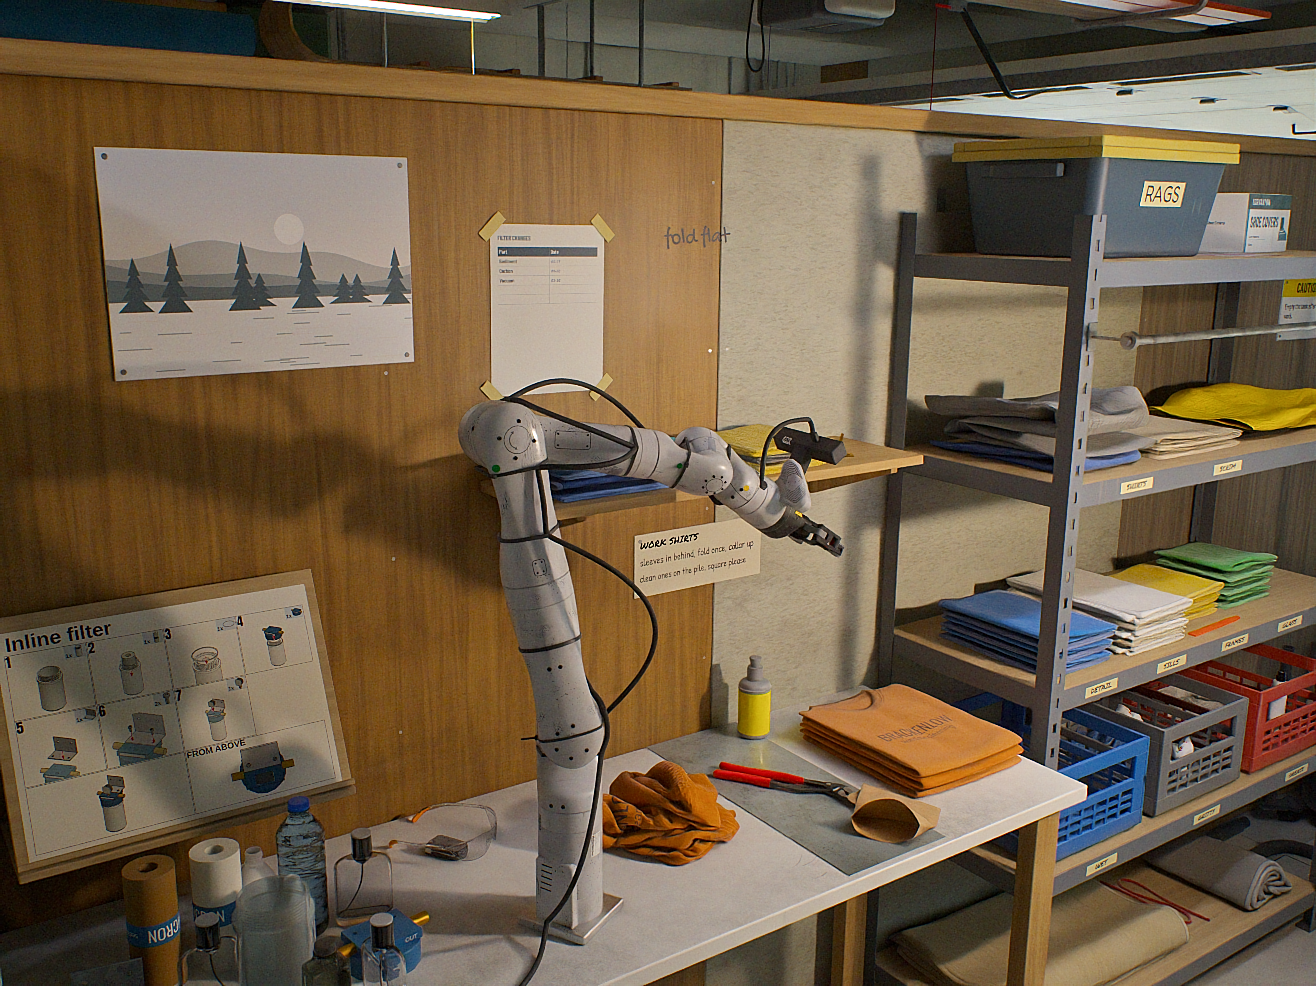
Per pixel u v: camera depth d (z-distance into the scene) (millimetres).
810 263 2343
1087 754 2690
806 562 2489
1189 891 3105
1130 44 6218
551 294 2029
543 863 1714
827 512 2496
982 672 2422
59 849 1596
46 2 3398
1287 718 2898
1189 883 3143
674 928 1739
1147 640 2516
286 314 1783
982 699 2781
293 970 1614
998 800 2128
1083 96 4709
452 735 2085
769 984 2668
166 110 1642
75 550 1681
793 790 2155
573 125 1996
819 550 2504
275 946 1621
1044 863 2227
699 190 2163
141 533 1727
